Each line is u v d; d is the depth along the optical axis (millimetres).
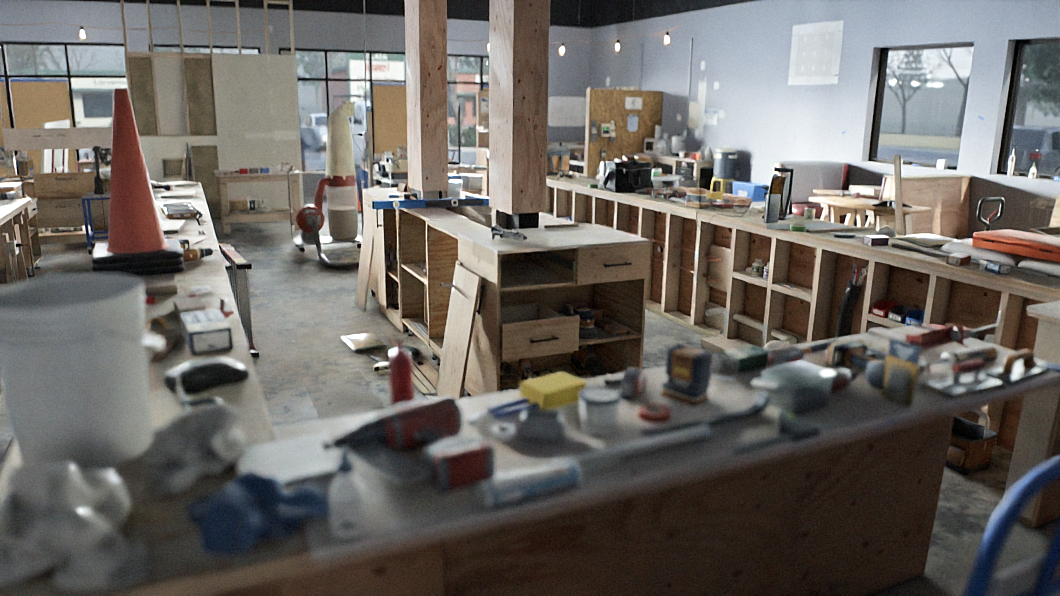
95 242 9134
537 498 1449
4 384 1451
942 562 2834
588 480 1523
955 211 8169
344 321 5939
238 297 5187
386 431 1596
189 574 1185
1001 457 3638
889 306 4303
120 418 1519
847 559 2510
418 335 5207
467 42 14407
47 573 1170
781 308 5102
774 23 10733
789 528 2334
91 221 8678
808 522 2369
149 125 10586
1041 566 1501
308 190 13785
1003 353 2365
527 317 4264
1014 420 3676
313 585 1667
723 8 11695
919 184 7855
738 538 2241
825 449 2318
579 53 15477
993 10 7768
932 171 8660
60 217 8589
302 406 4254
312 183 13786
